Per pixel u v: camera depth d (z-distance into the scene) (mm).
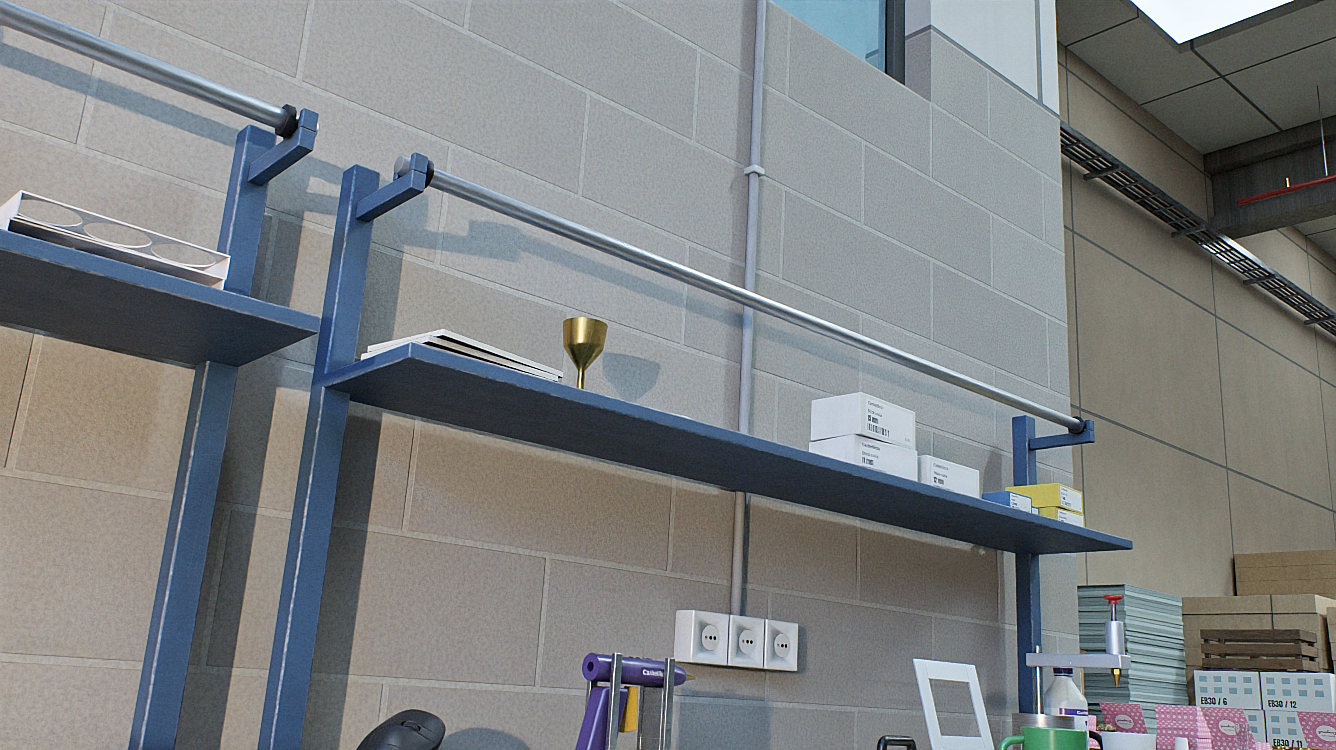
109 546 1334
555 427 1617
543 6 1930
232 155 1514
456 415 1581
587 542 1807
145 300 1165
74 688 1285
